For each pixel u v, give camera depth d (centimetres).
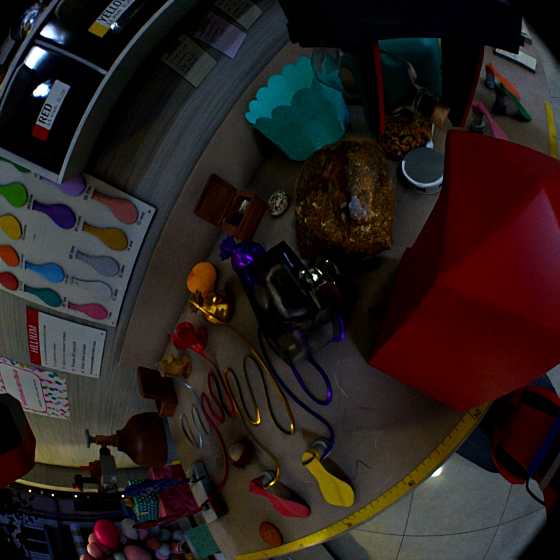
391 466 15.2
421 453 13.7
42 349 31.7
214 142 37.8
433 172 18.2
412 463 13.8
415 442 14.6
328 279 21.1
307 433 23.1
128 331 47.1
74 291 34.1
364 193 18.7
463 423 11.7
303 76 31.4
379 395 19.0
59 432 43.3
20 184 16.0
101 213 31.8
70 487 43.8
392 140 23.0
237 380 33.8
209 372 39.7
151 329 51.5
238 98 36.5
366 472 16.7
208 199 40.0
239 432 30.4
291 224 34.6
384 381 19.1
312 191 21.9
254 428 28.7
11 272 20.1
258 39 29.4
